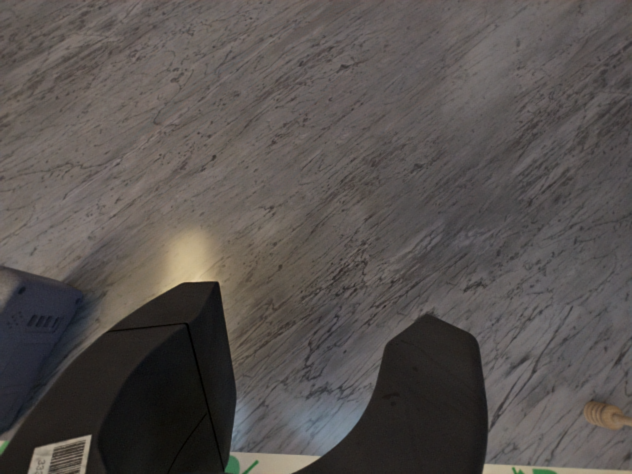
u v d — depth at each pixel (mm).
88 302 380
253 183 417
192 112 428
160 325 117
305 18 464
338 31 463
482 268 417
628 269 430
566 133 459
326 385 381
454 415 90
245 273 397
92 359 103
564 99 468
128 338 111
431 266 413
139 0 452
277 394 376
